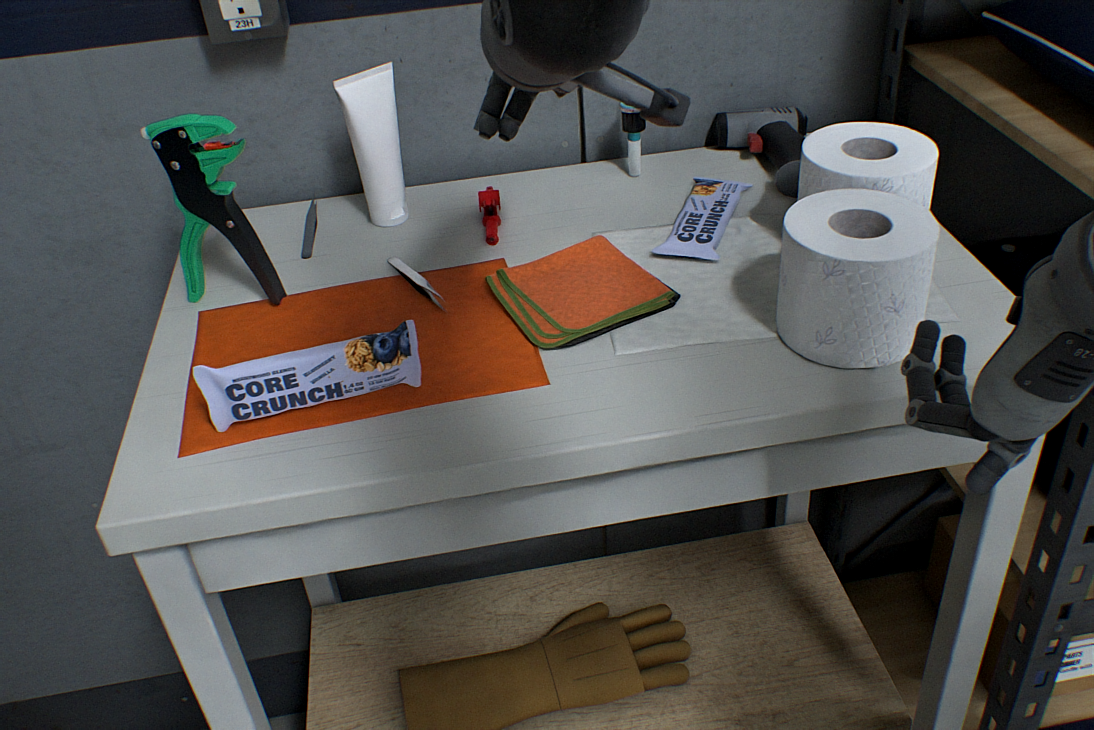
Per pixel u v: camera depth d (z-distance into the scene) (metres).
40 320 1.087
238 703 0.801
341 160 1.042
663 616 1.233
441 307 0.851
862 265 0.694
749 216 0.952
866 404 0.717
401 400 0.752
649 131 1.082
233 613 1.388
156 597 0.721
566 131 1.065
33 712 1.433
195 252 0.858
